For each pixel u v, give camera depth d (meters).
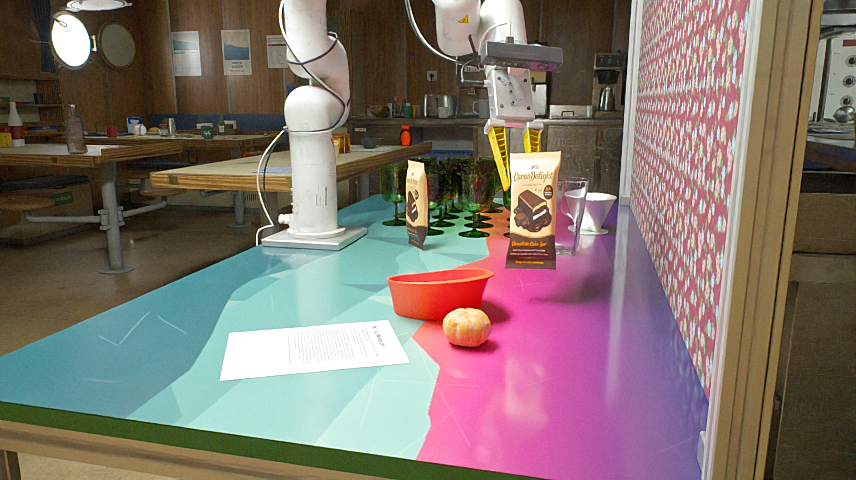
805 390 0.968
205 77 6.185
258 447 0.567
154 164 6.059
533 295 0.980
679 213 0.884
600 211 1.415
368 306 0.929
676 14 1.027
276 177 2.399
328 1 5.736
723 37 0.650
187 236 4.937
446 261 1.191
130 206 6.230
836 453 0.976
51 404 0.628
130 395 0.647
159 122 6.358
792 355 0.962
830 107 4.222
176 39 6.170
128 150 3.565
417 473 0.532
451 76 5.611
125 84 6.079
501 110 0.991
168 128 5.432
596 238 1.389
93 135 5.314
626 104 1.797
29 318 3.060
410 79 5.705
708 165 0.694
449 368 0.711
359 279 1.071
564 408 0.618
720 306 0.464
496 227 1.514
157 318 0.879
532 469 0.515
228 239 4.824
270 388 0.662
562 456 0.534
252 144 4.917
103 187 3.794
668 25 1.128
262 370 0.706
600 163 4.893
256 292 0.999
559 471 0.512
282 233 1.375
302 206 1.320
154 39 6.231
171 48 6.205
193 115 6.251
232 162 2.958
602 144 4.860
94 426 0.612
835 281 0.926
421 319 0.870
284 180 2.378
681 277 0.837
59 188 4.796
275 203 2.721
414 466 0.531
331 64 1.307
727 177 0.598
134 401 0.634
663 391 0.653
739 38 0.579
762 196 0.427
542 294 0.985
